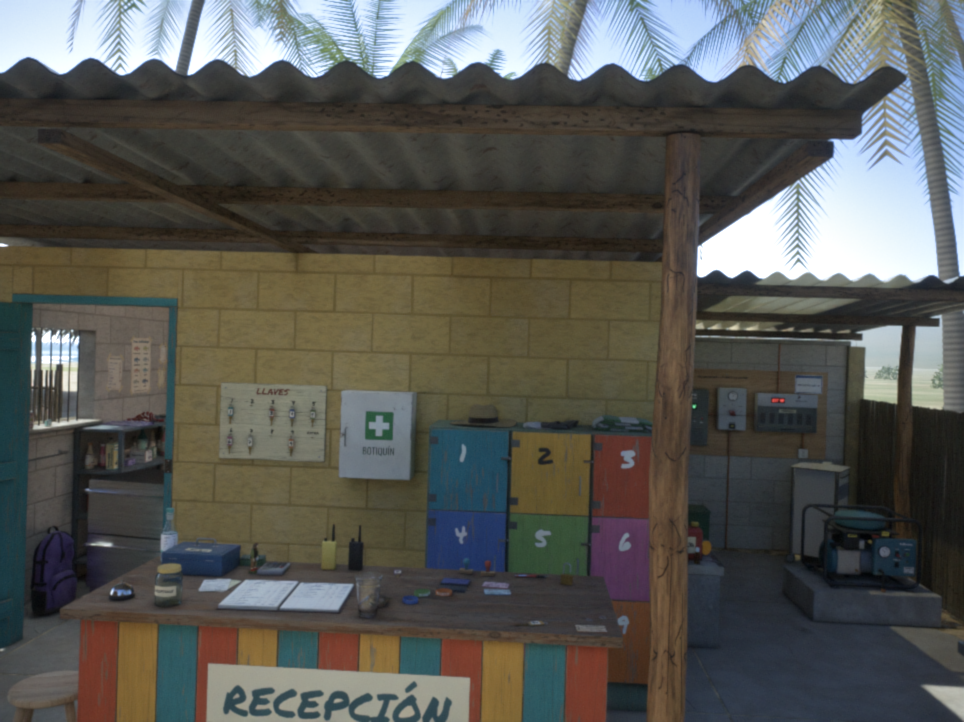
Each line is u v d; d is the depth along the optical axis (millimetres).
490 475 3975
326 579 3061
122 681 2673
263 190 3388
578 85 2067
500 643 2600
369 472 4288
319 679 2634
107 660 2676
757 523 7527
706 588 4890
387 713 2621
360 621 2598
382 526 4451
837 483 6836
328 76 2105
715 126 2196
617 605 3940
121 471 5806
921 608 5410
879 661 4760
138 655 2669
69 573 5217
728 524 7544
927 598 5408
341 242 4507
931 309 5688
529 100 2273
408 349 4442
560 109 2220
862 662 4735
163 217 4449
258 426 4467
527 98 2244
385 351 4449
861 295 4710
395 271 4446
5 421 4461
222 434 4479
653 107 2205
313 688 2635
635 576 3934
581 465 3949
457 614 2700
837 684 4396
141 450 6375
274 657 2643
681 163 2185
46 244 5463
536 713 2594
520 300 4406
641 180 3137
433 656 2613
